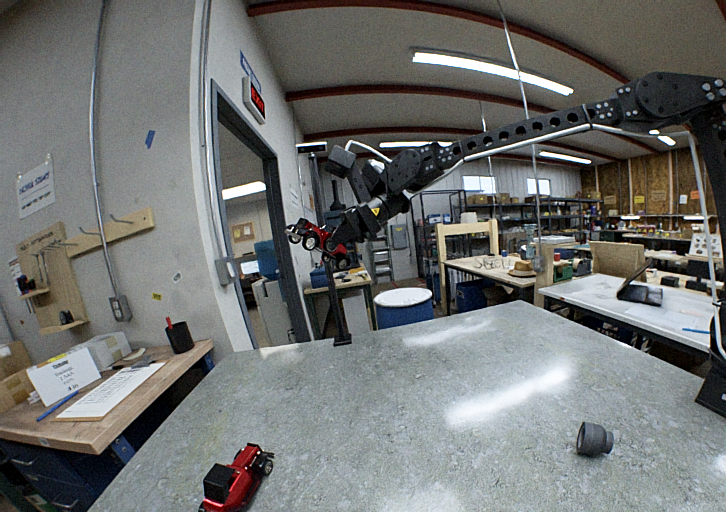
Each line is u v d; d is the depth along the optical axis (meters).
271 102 1.493
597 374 0.358
